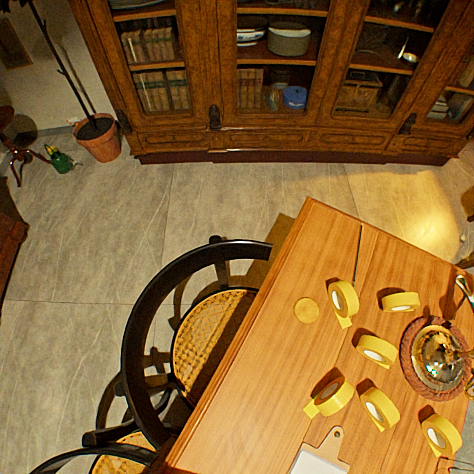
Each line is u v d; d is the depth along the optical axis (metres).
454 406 0.415
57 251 1.401
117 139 1.656
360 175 1.660
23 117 1.698
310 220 0.613
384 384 0.444
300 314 0.504
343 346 0.480
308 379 0.454
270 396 0.441
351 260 0.564
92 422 1.005
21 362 1.108
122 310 1.251
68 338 1.177
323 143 1.533
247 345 0.484
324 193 1.586
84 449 0.383
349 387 0.390
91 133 1.556
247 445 0.402
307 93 1.392
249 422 0.420
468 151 1.819
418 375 0.435
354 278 0.537
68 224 1.486
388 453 0.386
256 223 1.484
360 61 1.134
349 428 0.411
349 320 0.503
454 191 1.615
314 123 1.404
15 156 1.530
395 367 0.458
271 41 1.091
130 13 0.915
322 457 0.387
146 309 0.543
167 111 1.402
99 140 1.498
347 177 1.649
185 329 0.815
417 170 1.695
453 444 0.329
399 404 0.425
